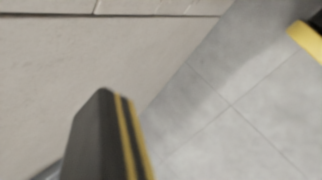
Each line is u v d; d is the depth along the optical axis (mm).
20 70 184
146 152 57
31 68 193
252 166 926
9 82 185
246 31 767
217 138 974
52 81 234
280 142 830
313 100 725
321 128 739
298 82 732
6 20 139
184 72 955
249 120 867
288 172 850
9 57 164
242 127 893
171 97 1038
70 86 275
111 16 231
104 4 202
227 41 813
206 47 864
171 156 1166
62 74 239
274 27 717
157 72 605
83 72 273
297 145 800
